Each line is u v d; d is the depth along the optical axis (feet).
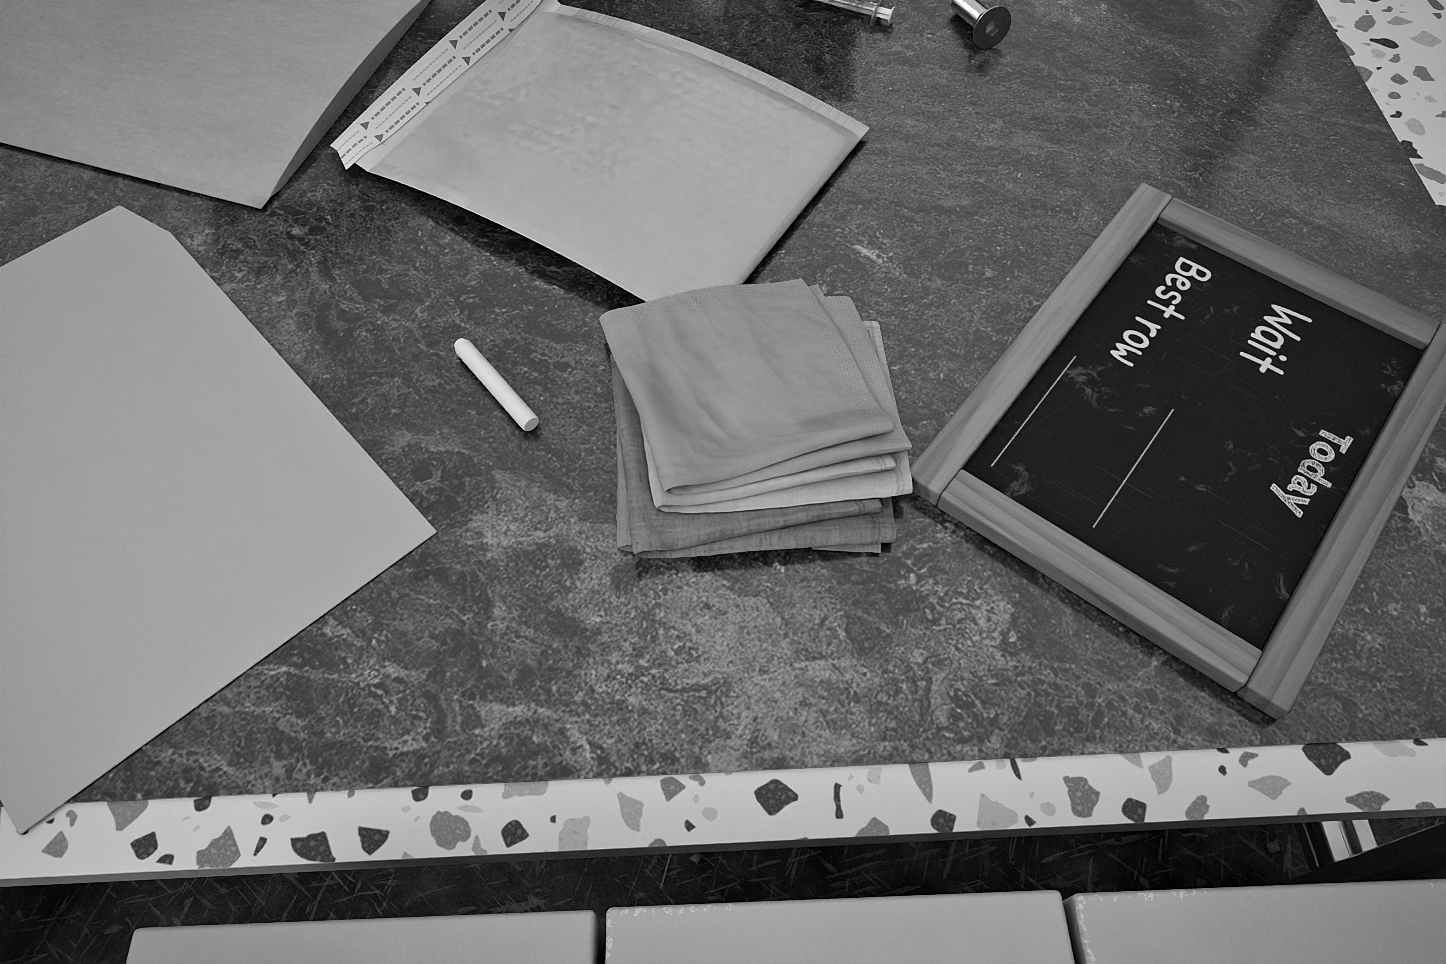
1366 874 2.881
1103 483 1.776
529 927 1.194
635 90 2.255
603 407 1.900
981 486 1.751
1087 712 1.588
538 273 2.077
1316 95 2.356
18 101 2.329
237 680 1.622
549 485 1.811
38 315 2.015
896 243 2.116
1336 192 2.189
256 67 2.359
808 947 1.182
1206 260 2.050
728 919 1.198
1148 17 2.512
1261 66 2.411
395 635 1.662
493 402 1.907
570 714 1.591
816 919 1.197
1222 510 1.746
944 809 1.518
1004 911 1.201
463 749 1.562
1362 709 1.589
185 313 2.016
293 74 2.345
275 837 1.502
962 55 2.438
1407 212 2.156
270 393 1.913
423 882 3.693
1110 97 2.355
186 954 1.181
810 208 2.171
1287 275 2.003
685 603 1.689
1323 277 1.998
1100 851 3.738
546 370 1.946
